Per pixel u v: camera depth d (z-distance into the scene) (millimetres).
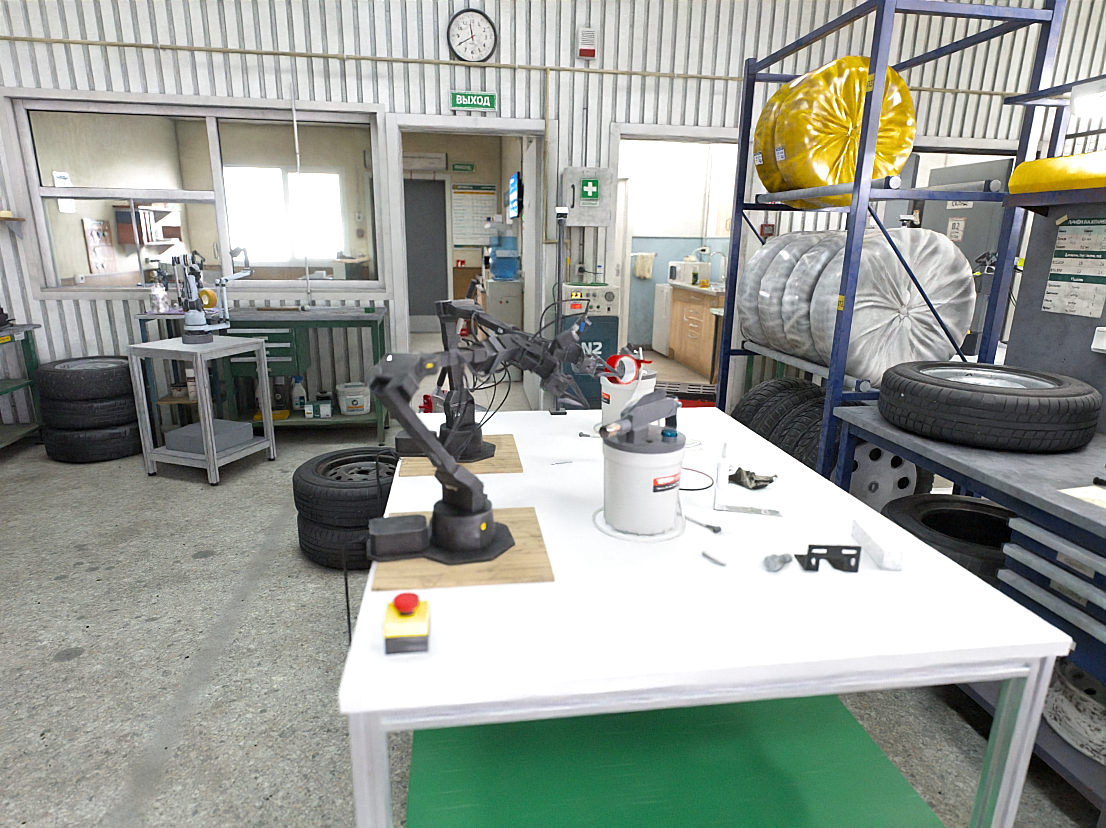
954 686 2083
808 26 4554
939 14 2073
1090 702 1592
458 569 1261
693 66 4507
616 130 4527
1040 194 2030
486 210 9102
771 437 2893
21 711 1913
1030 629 1112
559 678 970
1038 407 1767
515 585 1228
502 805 1341
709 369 6708
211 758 1752
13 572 2691
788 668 1022
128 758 1748
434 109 4329
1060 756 1591
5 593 2534
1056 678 1879
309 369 4649
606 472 1457
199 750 1778
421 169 8740
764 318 2899
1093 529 1391
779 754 1485
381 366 1155
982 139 4951
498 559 1303
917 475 2662
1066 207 2107
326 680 2066
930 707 1987
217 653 2191
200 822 1561
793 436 2770
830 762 1465
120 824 1552
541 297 4896
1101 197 1842
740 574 1281
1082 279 2056
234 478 3765
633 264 8025
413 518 1357
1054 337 2161
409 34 4191
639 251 7994
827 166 2717
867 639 1077
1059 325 2142
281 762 1742
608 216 4453
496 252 6075
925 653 1052
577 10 4304
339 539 2684
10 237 4153
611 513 1462
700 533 1458
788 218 4896
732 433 2224
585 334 4427
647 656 1024
